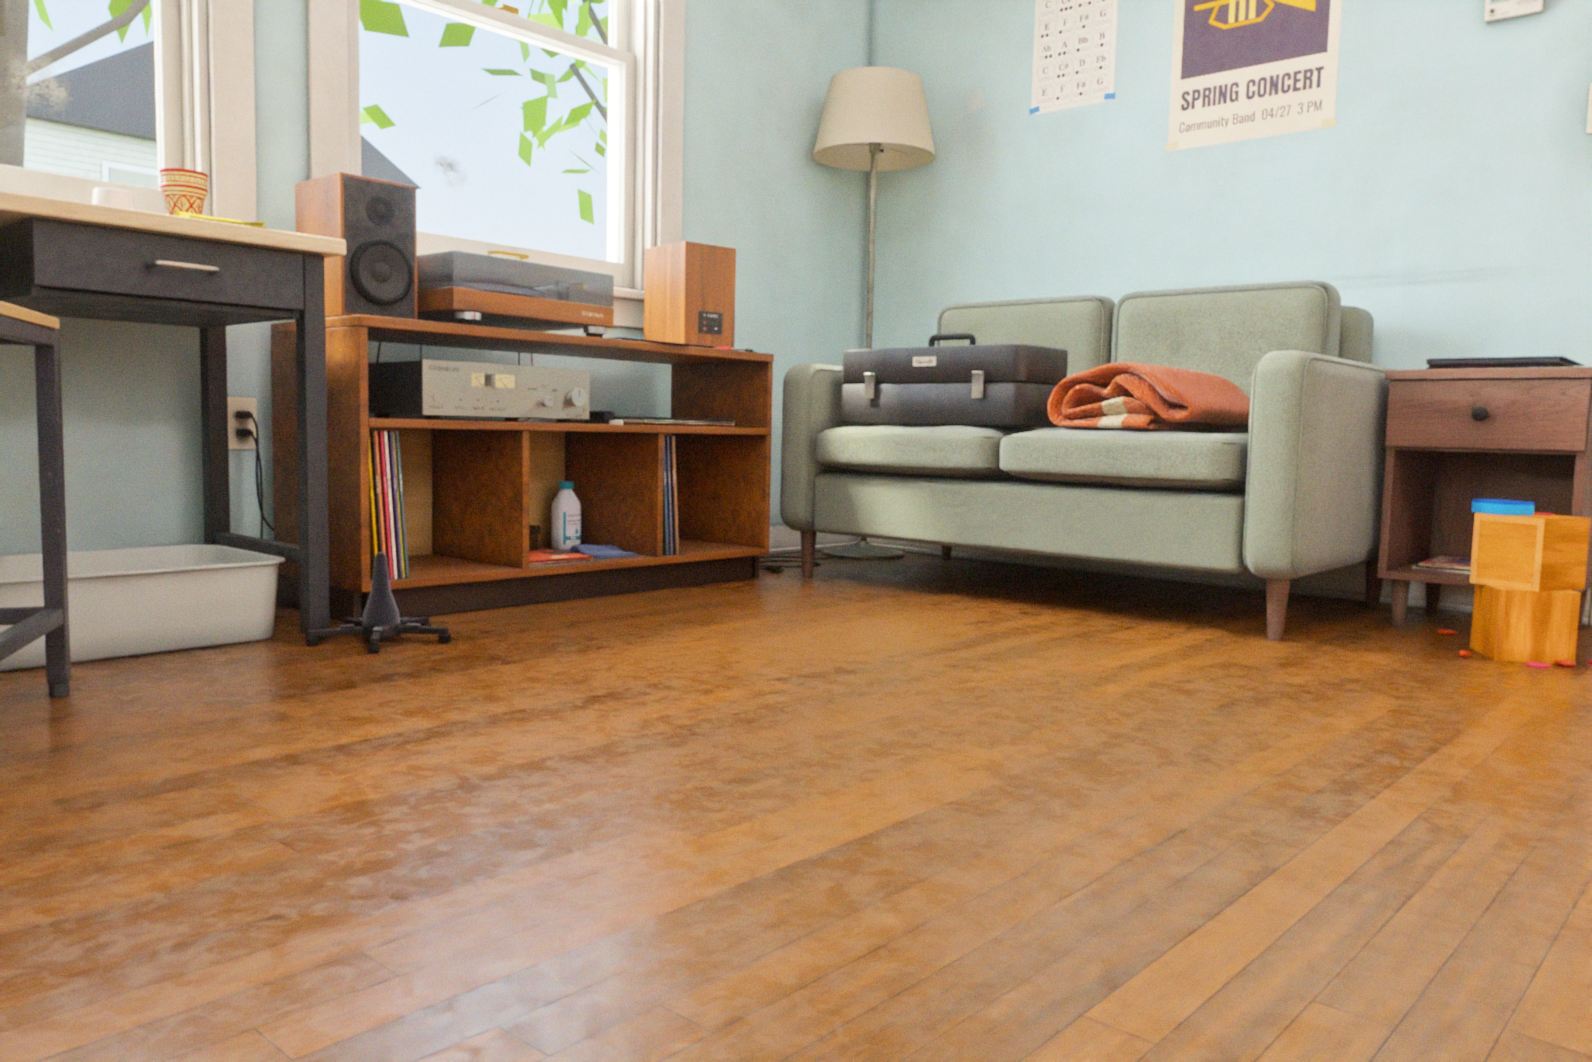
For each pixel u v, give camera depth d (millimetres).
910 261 3982
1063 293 3601
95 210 1802
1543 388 2392
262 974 862
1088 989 869
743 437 3222
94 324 2325
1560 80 2716
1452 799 1358
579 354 3018
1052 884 1071
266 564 2135
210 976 857
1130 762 1481
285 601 2548
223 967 872
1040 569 3604
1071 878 1087
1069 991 865
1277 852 1169
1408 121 2934
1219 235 3268
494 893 1021
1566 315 2731
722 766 1421
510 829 1183
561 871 1075
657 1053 766
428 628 2169
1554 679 2077
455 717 1627
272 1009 811
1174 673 2051
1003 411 2820
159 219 1870
